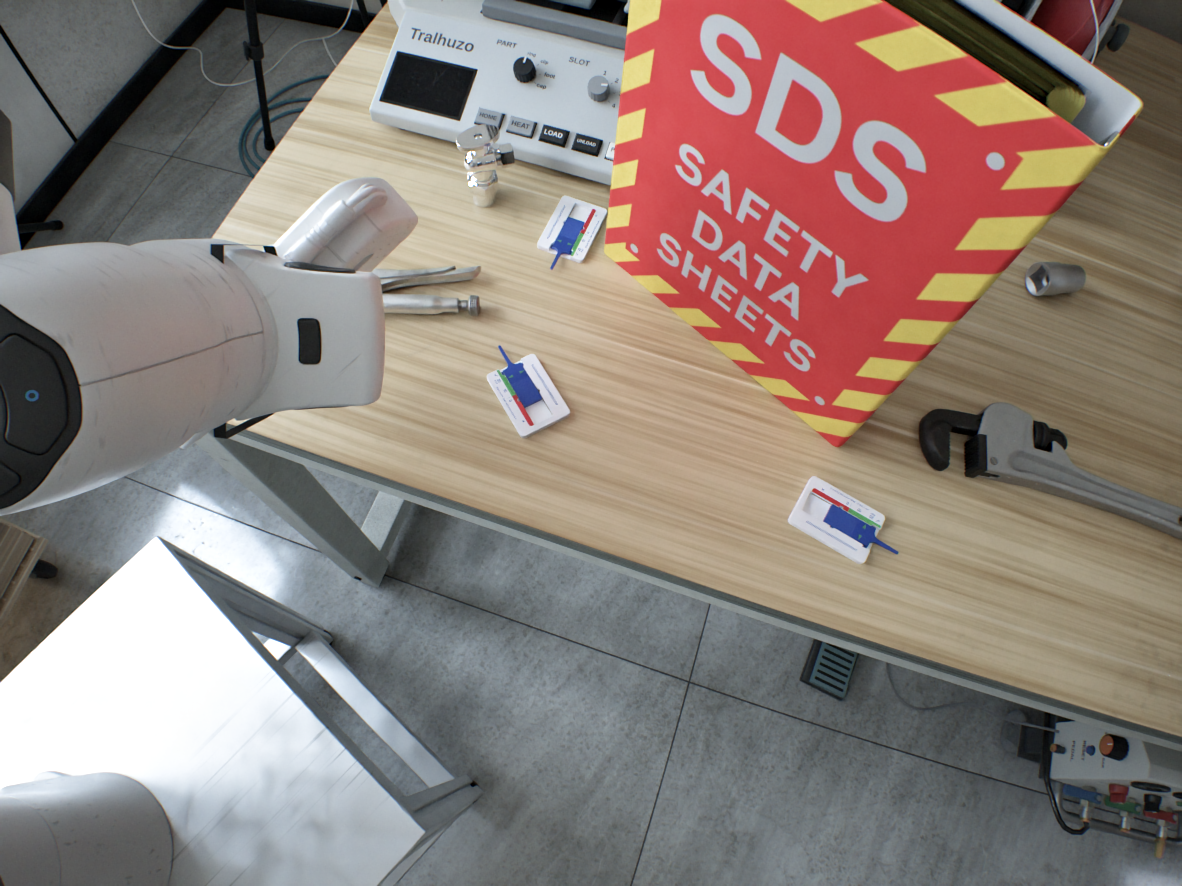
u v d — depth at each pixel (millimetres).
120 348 209
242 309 291
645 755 1140
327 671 1041
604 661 1197
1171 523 513
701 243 498
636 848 1084
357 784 601
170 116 1665
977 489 535
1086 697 474
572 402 551
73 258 214
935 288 371
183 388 242
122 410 211
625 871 1070
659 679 1189
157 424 232
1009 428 532
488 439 535
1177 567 515
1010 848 1093
